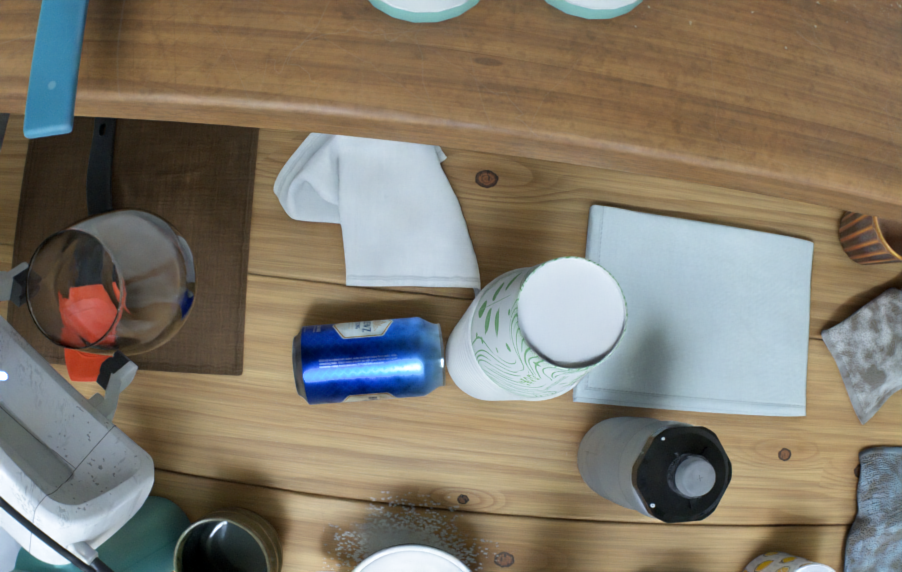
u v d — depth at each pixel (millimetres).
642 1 235
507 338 376
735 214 725
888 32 244
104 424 350
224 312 672
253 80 221
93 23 220
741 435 695
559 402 686
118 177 681
